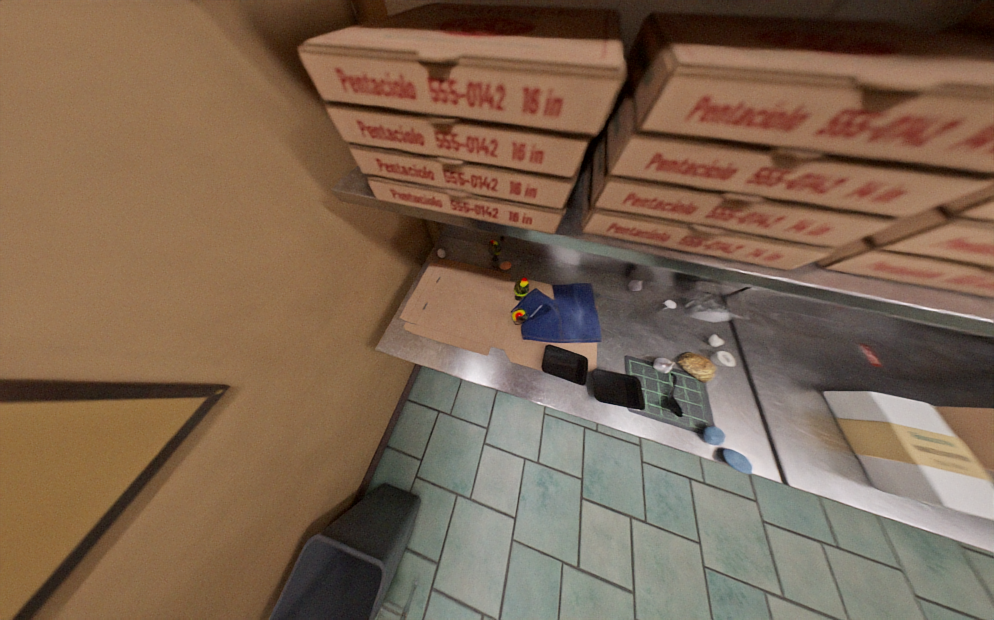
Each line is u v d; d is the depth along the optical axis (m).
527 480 1.242
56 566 0.281
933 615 0.984
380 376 1.026
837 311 0.755
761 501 1.189
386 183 0.366
